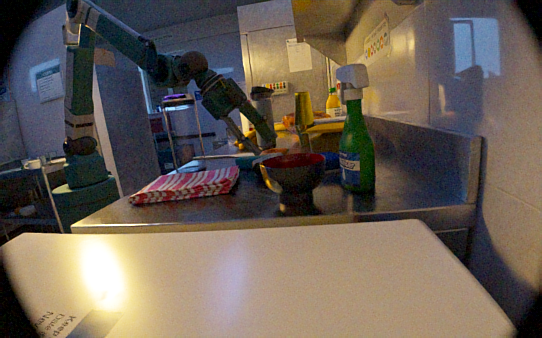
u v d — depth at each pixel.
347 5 0.936
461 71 0.358
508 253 0.282
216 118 0.753
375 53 0.801
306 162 0.487
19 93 1.907
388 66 0.697
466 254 0.383
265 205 0.441
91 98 1.019
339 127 0.743
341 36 1.317
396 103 0.668
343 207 0.395
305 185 0.398
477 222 0.352
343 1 0.892
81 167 1.035
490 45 0.282
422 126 0.483
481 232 0.342
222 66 4.270
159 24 4.087
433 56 0.438
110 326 0.185
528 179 0.246
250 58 2.382
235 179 0.577
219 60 4.250
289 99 2.434
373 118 0.850
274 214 0.400
